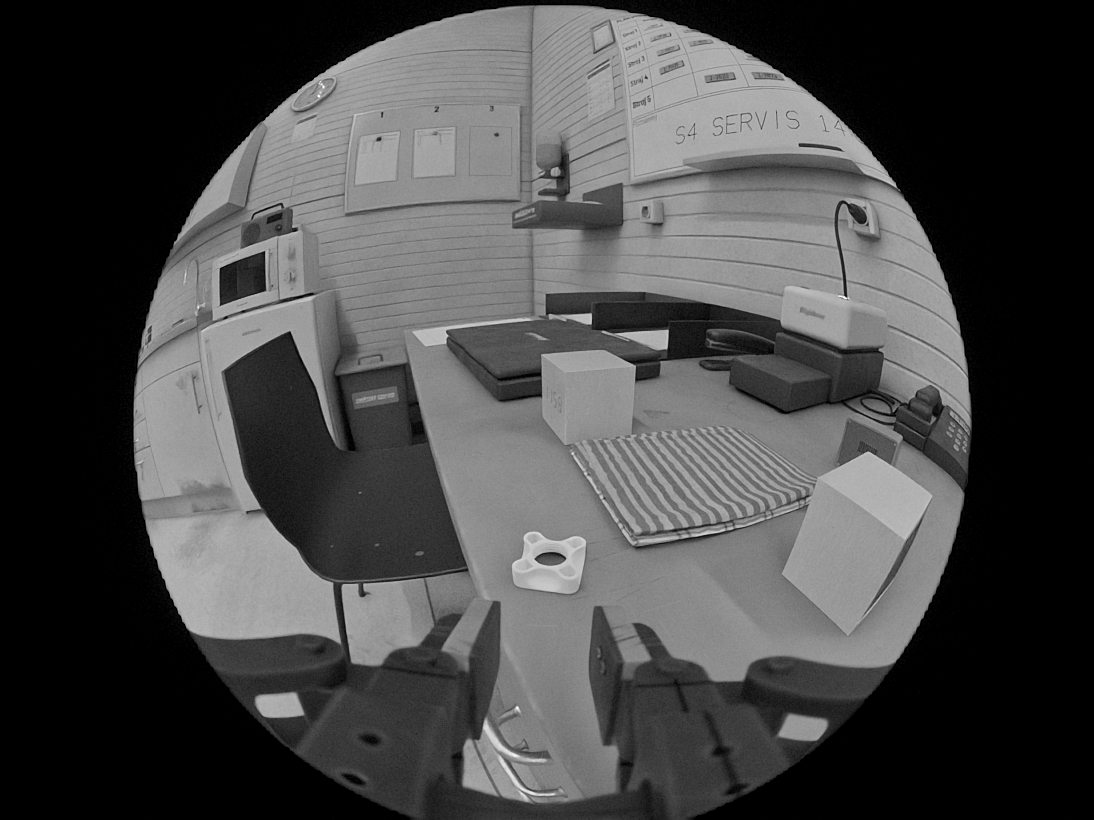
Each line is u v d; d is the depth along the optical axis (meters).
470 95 1.515
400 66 1.241
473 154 1.674
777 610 0.158
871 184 0.379
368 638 0.890
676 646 0.149
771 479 0.256
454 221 1.803
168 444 1.036
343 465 0.830
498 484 0.279
